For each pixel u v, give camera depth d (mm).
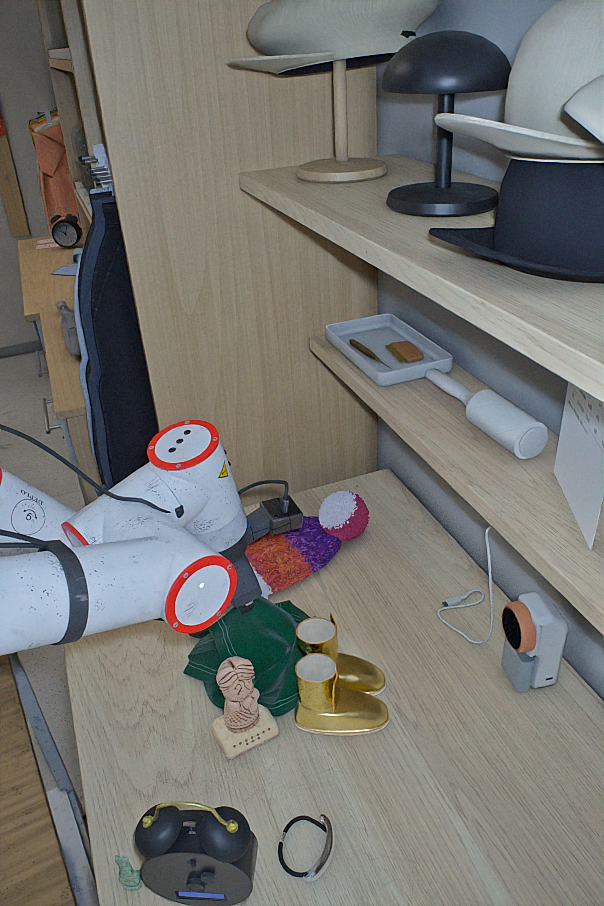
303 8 794
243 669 853
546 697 949
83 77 1315
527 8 764
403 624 1082
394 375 1041
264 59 830
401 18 822
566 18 490
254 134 1095
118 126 1018
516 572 1086
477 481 827
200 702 976
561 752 876
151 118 1029
